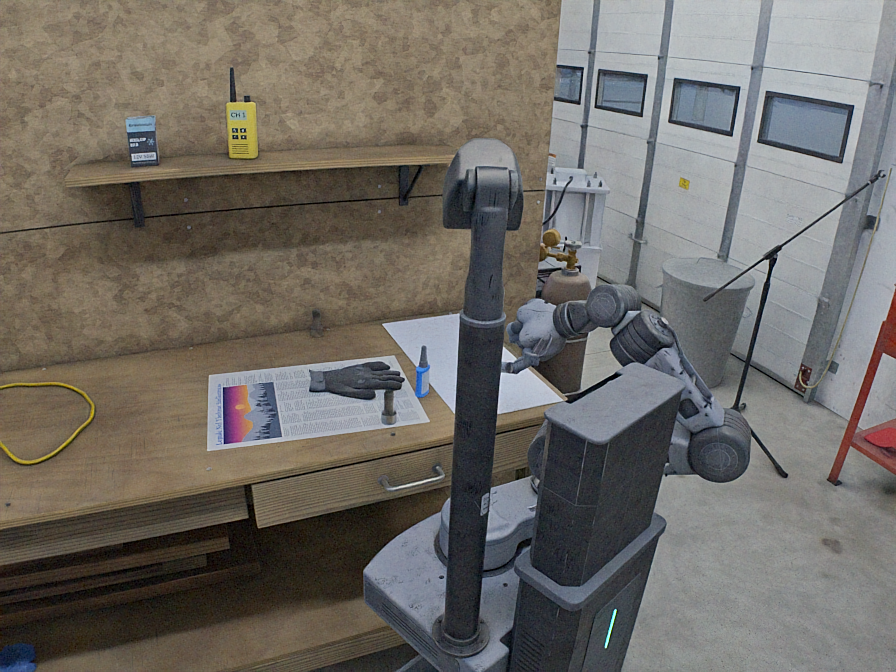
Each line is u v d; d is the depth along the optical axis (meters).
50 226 1.377
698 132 3.666
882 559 2.162
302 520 1.713
